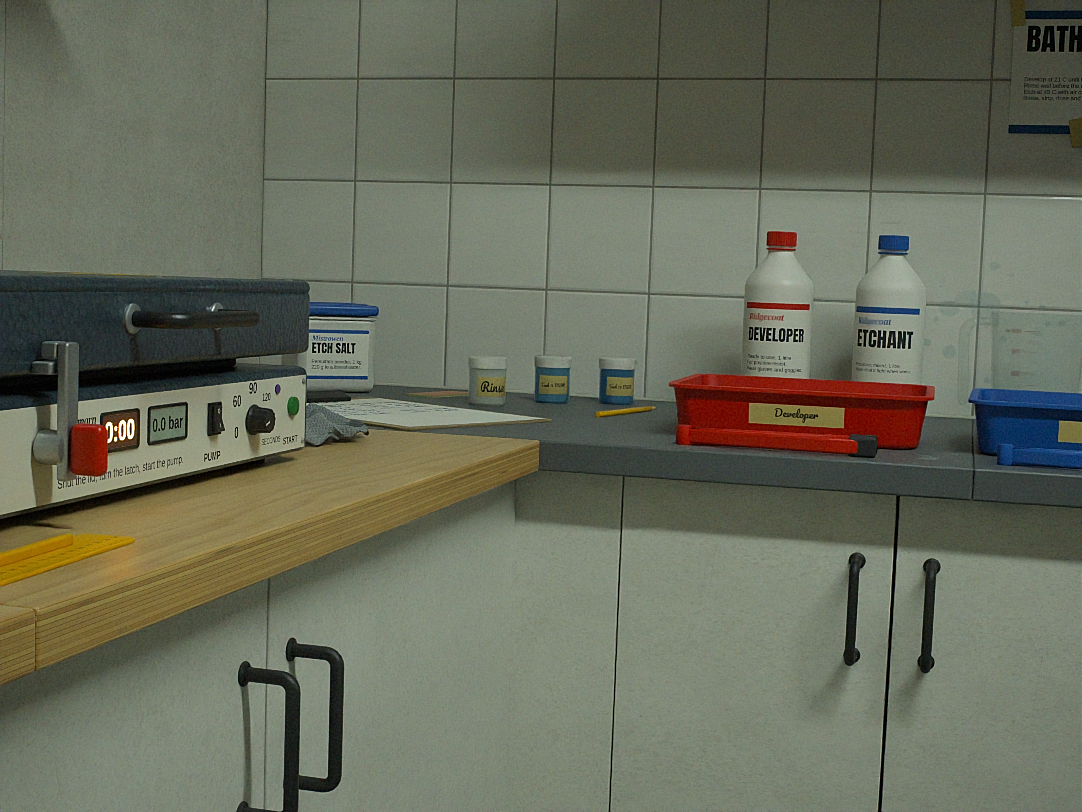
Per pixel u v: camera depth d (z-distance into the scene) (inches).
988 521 58.33
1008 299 79.35
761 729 61.28
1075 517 57.46
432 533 53.39
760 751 61.35
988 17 78.60
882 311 74.72
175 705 36.21
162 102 78.52
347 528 42.52
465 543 57.05
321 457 52.96
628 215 84.43
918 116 79.91
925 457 60.20
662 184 83.80
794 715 60.88
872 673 59.93
